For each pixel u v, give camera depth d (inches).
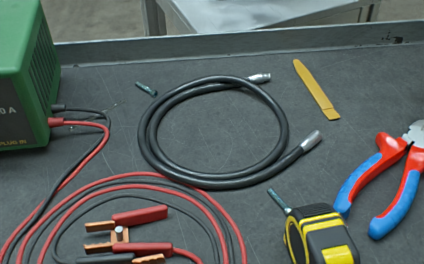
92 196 19.35
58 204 19.04
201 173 19.70
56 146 21.55
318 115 22.73
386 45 26.92
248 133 21.93
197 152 21.11
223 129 22.15
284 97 23.75
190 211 18.79
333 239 14.63
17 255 17.50
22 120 19.61
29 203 19.23
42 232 18.18
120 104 23.58
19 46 18.96
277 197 18.88
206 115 22.88
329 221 15.13
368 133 21.78
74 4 97.12
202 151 21.15
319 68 25.43
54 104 22.04
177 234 18.03
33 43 20.19
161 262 16.73
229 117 22.75
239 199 19.17
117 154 21.12
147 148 20.84
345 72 25.14
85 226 17.49
